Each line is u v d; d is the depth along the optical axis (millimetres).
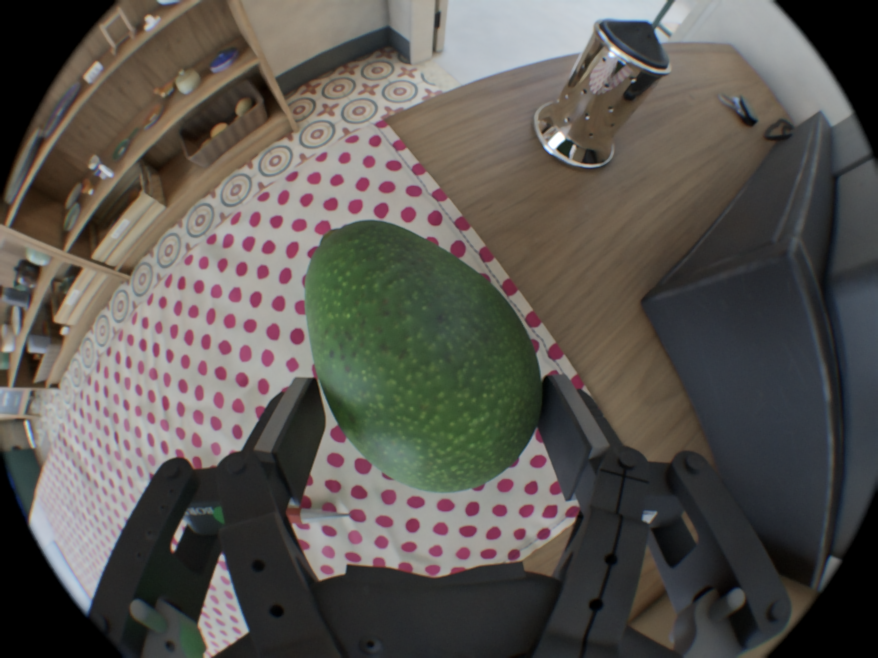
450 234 152
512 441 85
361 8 896
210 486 59
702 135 180
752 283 79
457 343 78
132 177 827
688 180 171
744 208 127
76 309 789
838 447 53
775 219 80
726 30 221
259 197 146
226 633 114
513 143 162
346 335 81
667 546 58
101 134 540
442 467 79
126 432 126
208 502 55
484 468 84
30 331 661
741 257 87
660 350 155
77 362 921
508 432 83
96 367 127
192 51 597
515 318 95
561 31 1316
